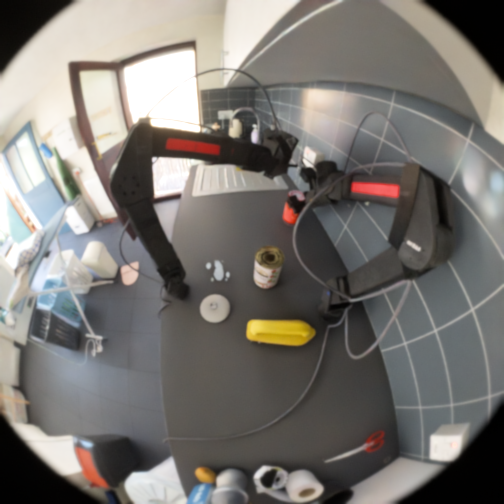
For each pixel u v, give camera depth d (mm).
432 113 124
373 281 229
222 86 1259
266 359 360
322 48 120
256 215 712
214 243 608
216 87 1258
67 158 1255
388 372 284
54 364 667
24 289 361
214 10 460
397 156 261
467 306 113
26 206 1210
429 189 109
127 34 443
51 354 724
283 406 275
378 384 271
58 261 1129
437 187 132
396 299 313
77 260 1221
